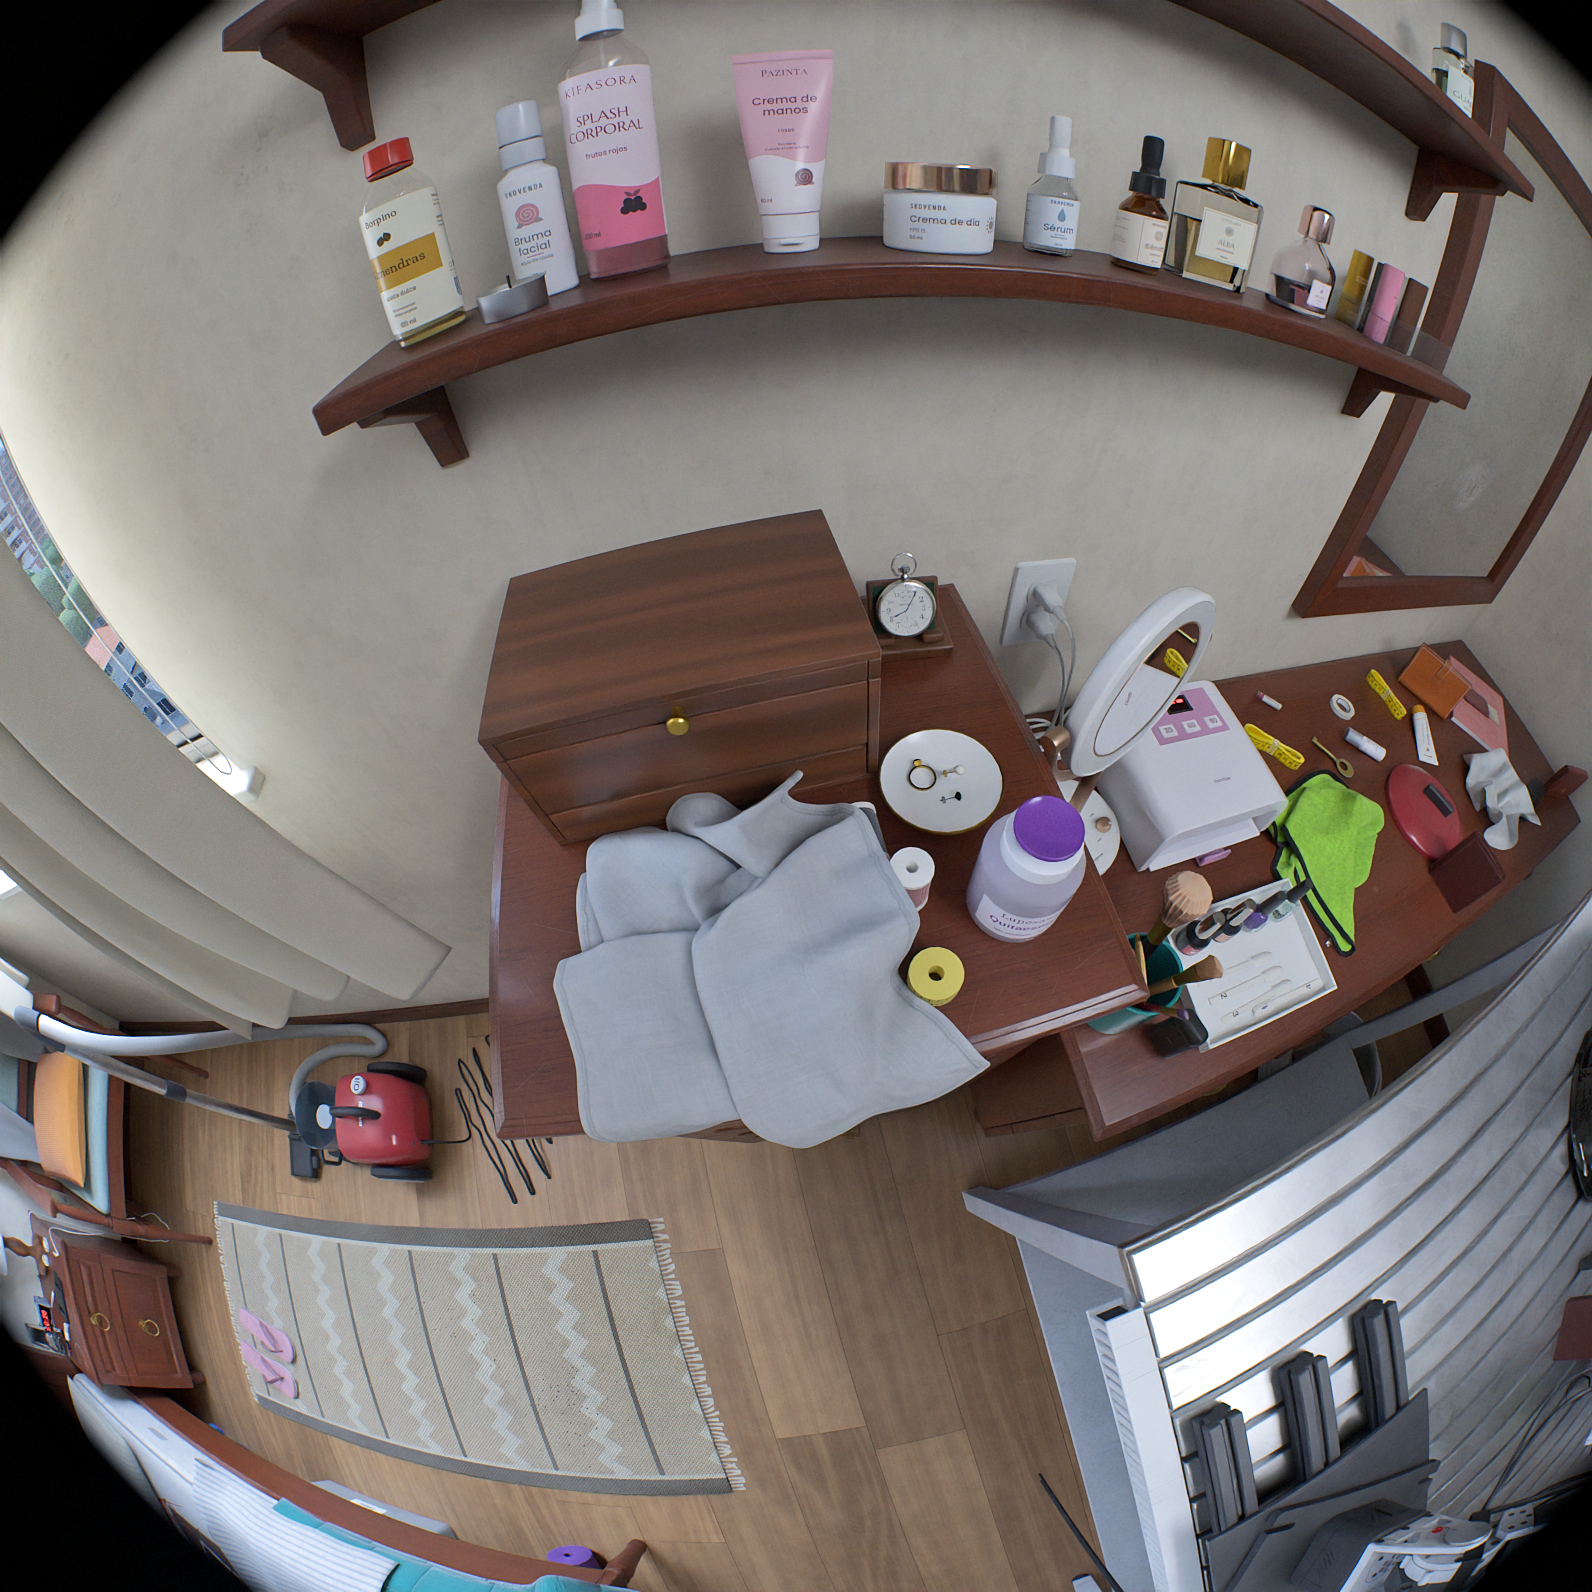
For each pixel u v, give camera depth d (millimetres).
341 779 570
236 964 493
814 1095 327
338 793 586
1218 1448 199
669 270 245
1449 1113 338
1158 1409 249
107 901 302
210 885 334
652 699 326
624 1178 1084
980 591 606
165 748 266
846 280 236
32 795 168
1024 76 206
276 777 528
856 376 394
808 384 392
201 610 337
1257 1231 320
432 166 178
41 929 506
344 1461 455
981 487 501
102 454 172
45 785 182
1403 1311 246
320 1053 1122
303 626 406
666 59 171
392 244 167
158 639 328
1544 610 715
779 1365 864
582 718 322
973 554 564
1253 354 407
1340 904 615
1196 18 139
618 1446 706
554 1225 1008
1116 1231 416
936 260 238
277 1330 645
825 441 435
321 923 459
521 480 389
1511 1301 196
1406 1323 234
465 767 621
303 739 504
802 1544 580
